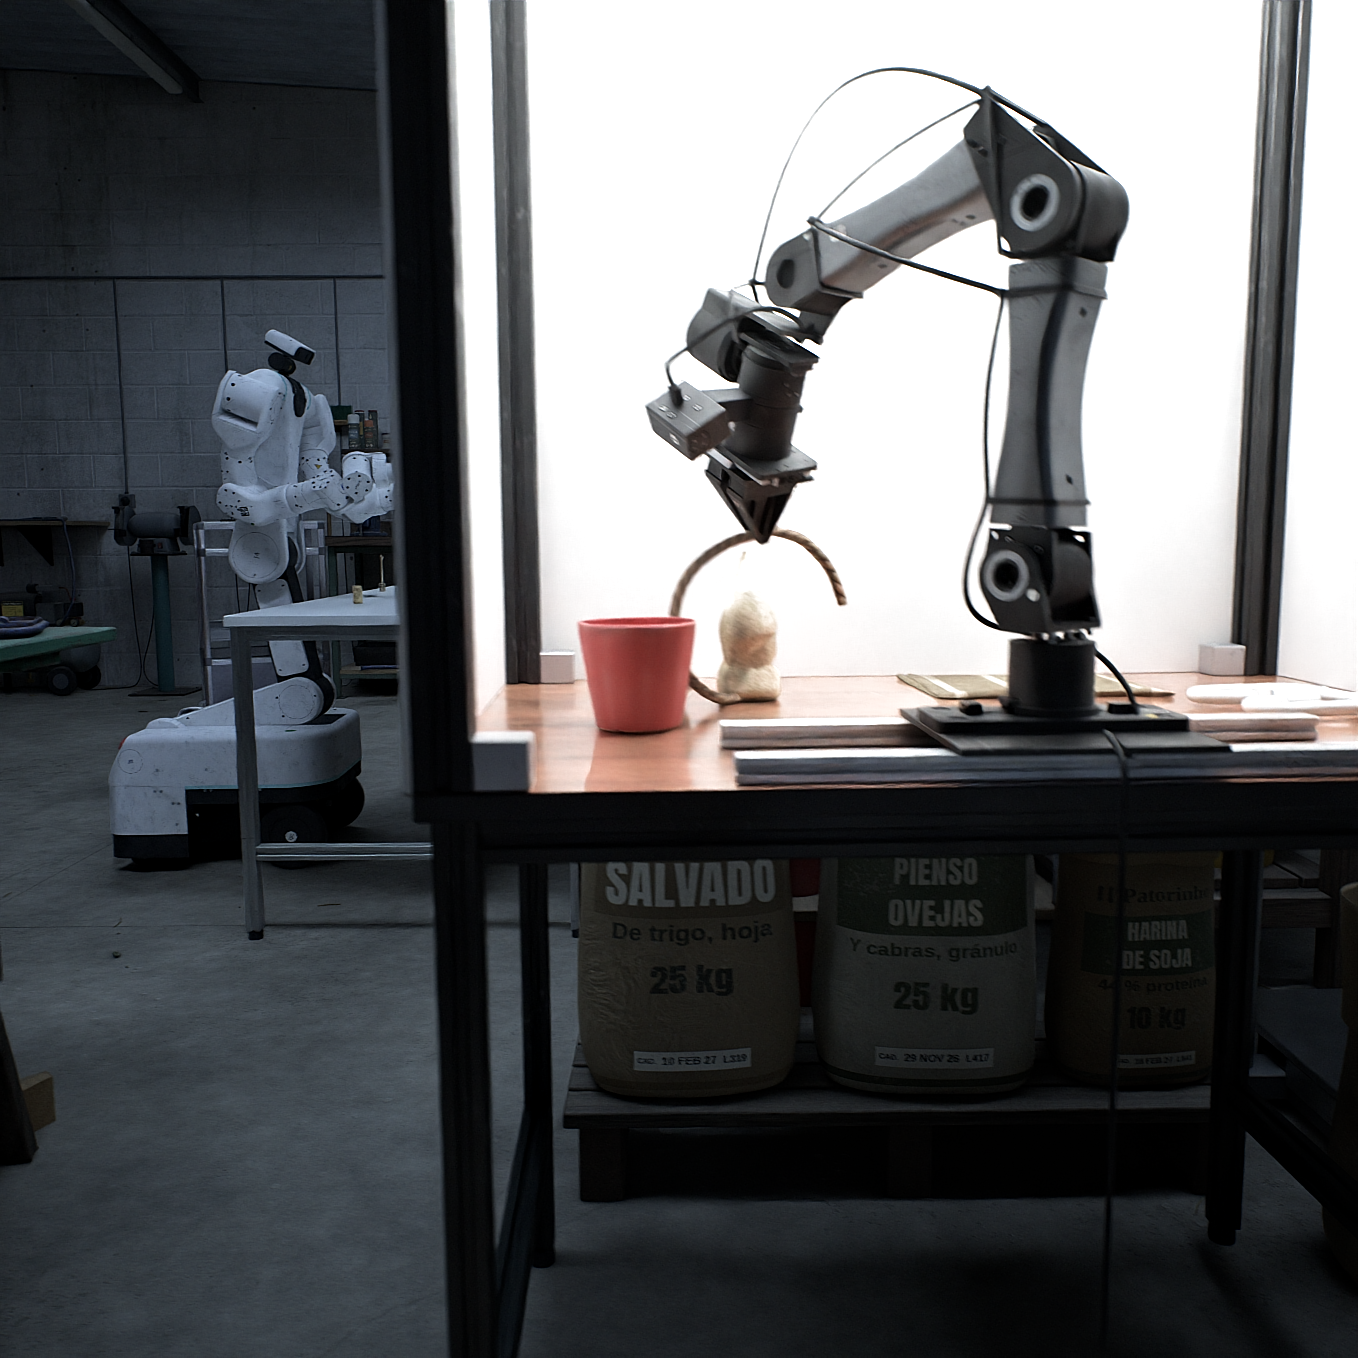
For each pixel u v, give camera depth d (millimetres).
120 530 6658
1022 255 860
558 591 1408
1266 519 1404
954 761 823
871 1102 1614
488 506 1236
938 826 826
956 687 1293
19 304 6942
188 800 3170
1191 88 1371
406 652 786
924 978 1589
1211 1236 1512
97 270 6923
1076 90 1366
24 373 6990
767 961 1605
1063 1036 1663
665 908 1577
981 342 1395
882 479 1409
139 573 7135
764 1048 1617
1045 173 826
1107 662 905
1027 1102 1611
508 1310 1054
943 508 1416
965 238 1380
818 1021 1673
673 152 1354
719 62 1345
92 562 7125
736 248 1370
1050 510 862
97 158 6848
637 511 1401
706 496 1402
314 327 6971
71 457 7050
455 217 757
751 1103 1613
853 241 938
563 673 1382
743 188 1362
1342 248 1279
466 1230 854
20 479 7062
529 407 1342
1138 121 1373
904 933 1586
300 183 6874
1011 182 846
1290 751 833
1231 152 1382
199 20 5989
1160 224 1388
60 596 6919
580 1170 1604
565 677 1383
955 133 1365
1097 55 1362
